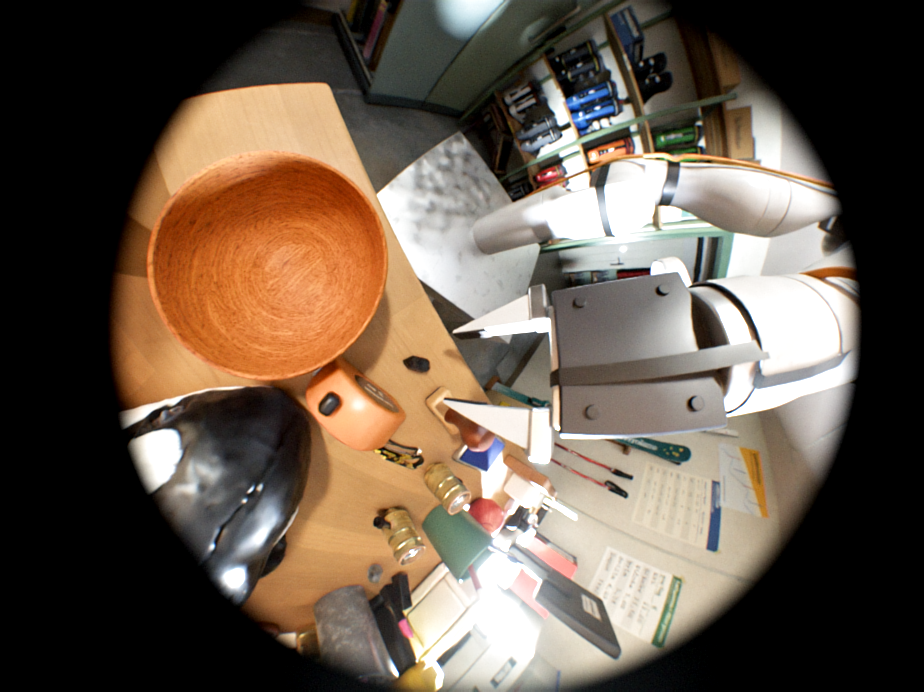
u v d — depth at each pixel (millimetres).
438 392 169
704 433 603
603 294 76
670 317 55
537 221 248
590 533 545
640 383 54
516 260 474
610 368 60
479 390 230
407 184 234
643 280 67
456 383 200
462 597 123
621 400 55
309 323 84
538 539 516
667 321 55
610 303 72
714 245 1077
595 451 944
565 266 2840
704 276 1401
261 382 68
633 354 59
